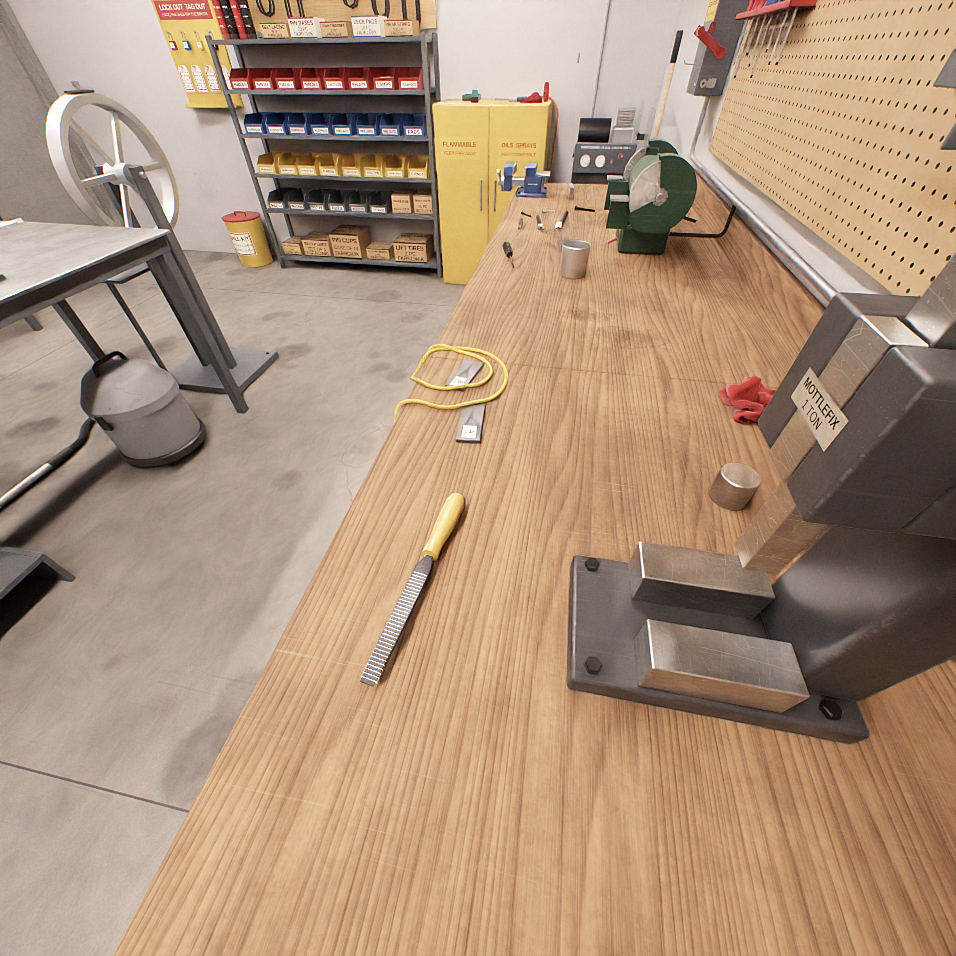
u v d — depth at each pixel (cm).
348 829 32.7
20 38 311.1
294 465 191.9
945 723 37.5
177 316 225.2
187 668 128.2
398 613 43.7
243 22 266.0
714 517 54.3
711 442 64.9
